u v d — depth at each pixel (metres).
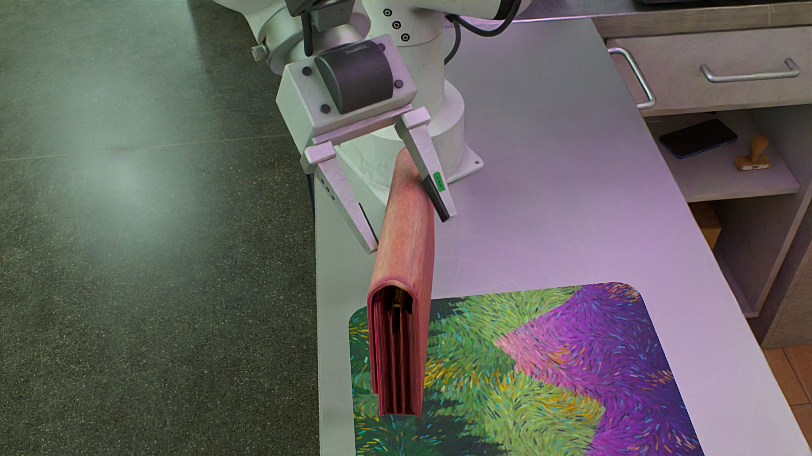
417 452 0.632
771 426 0.639
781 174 1.488
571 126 0.932
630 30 1.137
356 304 0.747
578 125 0.933
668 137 1.563
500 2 0.674
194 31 2.851
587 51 1.048
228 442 1.648
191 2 3.008
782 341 1.755
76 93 2.593
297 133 0.525
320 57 0.492
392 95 0.508
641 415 0.650
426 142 0.529
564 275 0.765
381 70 0.494
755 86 1.235
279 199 2.186
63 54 2.772
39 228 2.132
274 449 1.633
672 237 0.797
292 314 1.891
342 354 0.706
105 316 1.903
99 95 2.579
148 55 2.745
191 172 2.281
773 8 1.132
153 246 2.070
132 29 2.878
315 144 0.505
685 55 1.181
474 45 1.066
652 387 0.669
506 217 0.825
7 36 2.879
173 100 2.543
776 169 1.498
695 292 0.744
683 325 0.717
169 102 2.536
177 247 2.064
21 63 2.740
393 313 0.450
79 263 2.033
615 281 0.758
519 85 0.996
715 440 0.632
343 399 0.672
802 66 1.215
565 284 0.757
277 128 2.418
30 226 2.139
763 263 1.634
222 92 2.566
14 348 1.840
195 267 2.011
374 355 0.455
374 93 0.497
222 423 1.681
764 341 1.747
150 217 2.150
